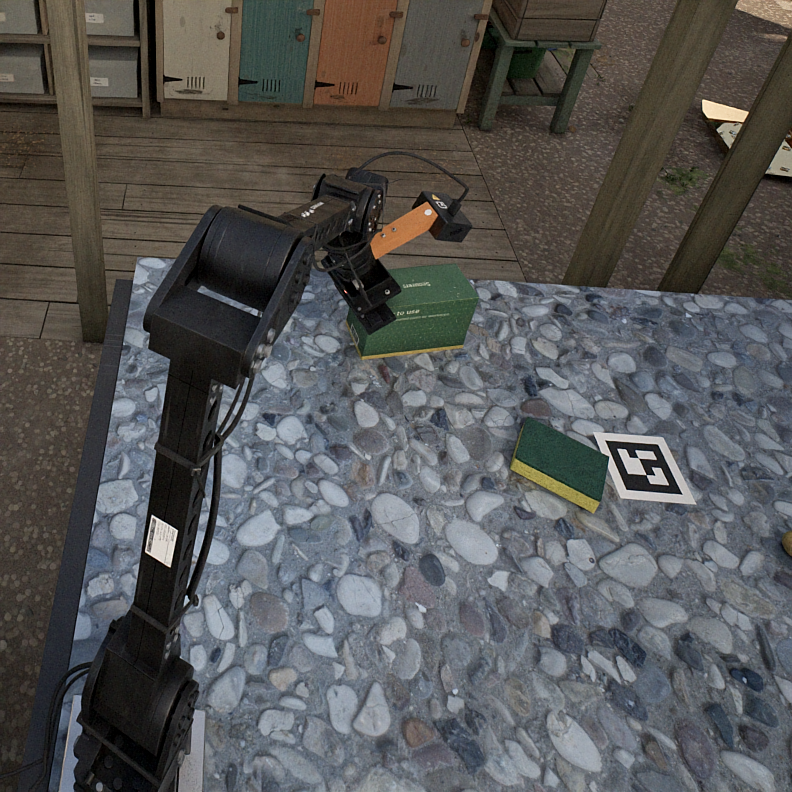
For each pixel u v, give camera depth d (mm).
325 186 906
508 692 774
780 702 762
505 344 1129
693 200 2643
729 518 913
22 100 3139
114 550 898
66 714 767
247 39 2849
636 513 920
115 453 999
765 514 915
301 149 2934
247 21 2807
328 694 776
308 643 814
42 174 2843
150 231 2575
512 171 2795
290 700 773
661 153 1639
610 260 1823
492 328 1154
